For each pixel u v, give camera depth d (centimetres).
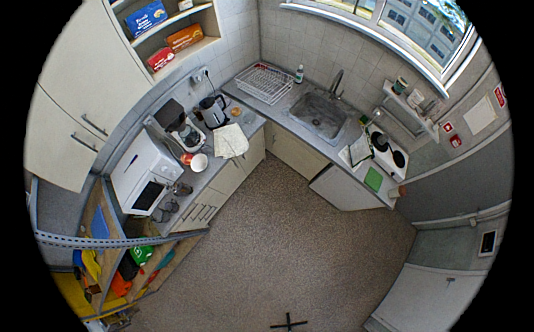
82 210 43.4
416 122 71.4
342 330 94.8
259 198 172.4
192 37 53.4
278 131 123.1
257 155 150.9
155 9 24.6
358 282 126.6
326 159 105.5
